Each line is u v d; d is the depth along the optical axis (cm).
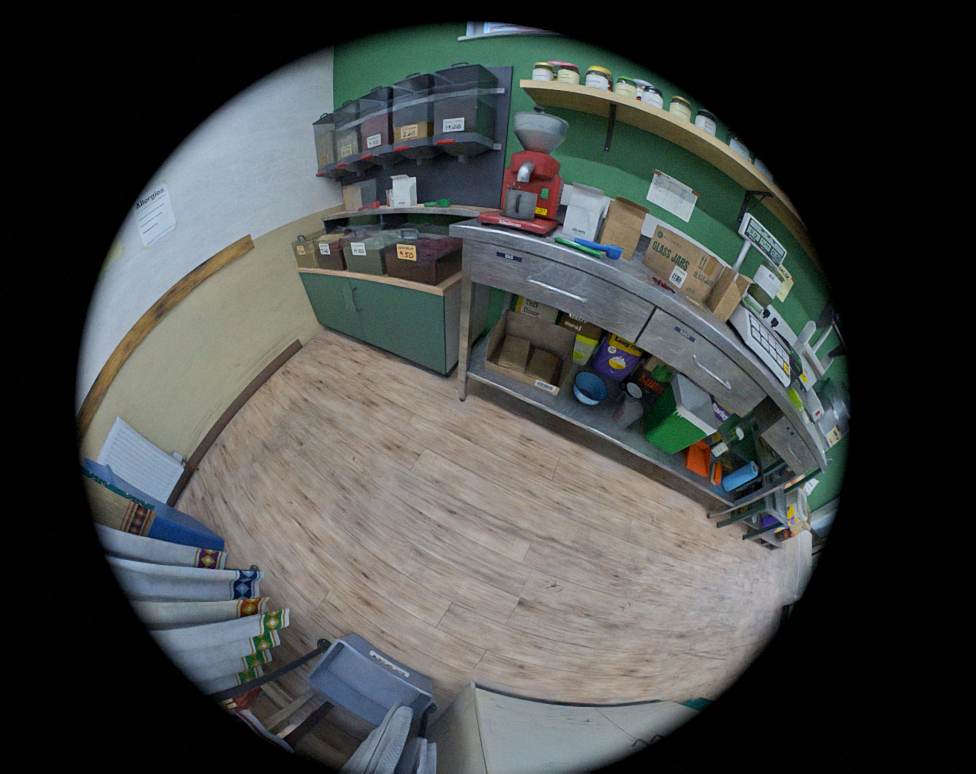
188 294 53.2
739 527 69.6
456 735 19.6
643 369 92.6
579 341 102.1
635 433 88.7
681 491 92.9
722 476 72.3
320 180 84.1
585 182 57.4
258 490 86.9
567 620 62.5
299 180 72.4
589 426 90.3
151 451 46.4
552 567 77.4
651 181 40.7
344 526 84.1
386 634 58.6
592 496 95.4
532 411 123.0
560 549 81.8
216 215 43.6
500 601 69.7
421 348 116.4
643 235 60.4
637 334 49.4
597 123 31.5
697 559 67.0
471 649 56.9
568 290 52.3
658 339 46.3
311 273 110.2
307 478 94.7
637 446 84.7
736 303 31.5
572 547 82.0
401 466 102.5
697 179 25.9
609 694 32.7
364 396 124.8
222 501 78.2
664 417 74.6
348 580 70.5
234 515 75.9
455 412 120.9
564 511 91.8
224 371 95.3
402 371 136.5
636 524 85.3
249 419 111.0
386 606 66.1
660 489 95.0
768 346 26.3
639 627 53.4
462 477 100.8
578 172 55.1
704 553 67.8
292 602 58.9
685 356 43.7
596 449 110.2
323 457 102.0
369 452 105.5
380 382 131.0
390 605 66.6
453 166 73.3
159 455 52.2
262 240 79.6
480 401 125.5
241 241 66.9
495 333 99.7
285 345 135.5
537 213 53.7
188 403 74.4
